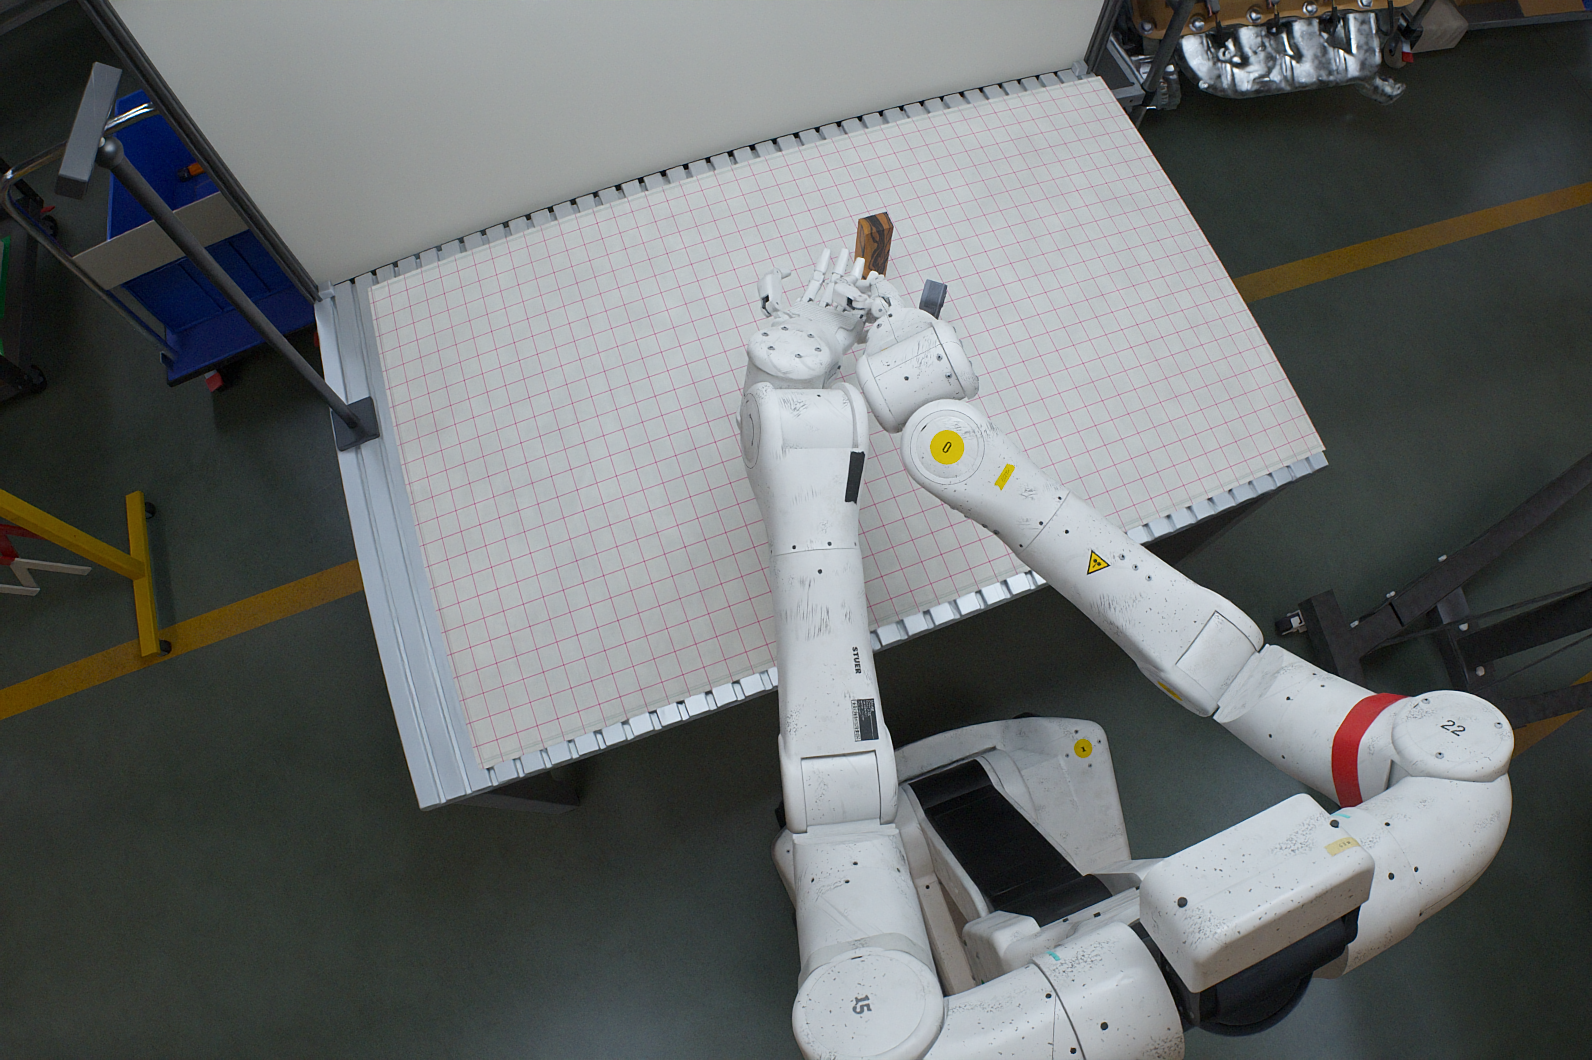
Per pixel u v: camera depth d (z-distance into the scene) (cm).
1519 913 168.7
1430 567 194.1
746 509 117.1
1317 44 187.3
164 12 76.2
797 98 129.4
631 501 117.0
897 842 72.0
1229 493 121.3
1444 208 228.7
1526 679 186.0
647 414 120.8
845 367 123.8
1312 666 75.6
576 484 117.5
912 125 137.5
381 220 118.8
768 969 165.0
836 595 78.7
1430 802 55.8
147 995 155.2
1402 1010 162.6
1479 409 208.1
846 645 78.1
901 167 134.8
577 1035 159.4
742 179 133.2
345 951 161.8
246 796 170.3
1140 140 138.7
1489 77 249.1
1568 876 171.1
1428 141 236.8
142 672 177.0
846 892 65.4
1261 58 191.9
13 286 194.5
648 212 130.9
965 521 117.5
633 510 116.6
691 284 127.2
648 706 109.0
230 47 84.0
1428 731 60.7
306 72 91.8
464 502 116.3
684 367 123.1
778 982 164.2
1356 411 206.1
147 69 79.2
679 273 127.7
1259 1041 161.2
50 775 168.3
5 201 123.9
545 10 98.7
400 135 106.8
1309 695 72.1
